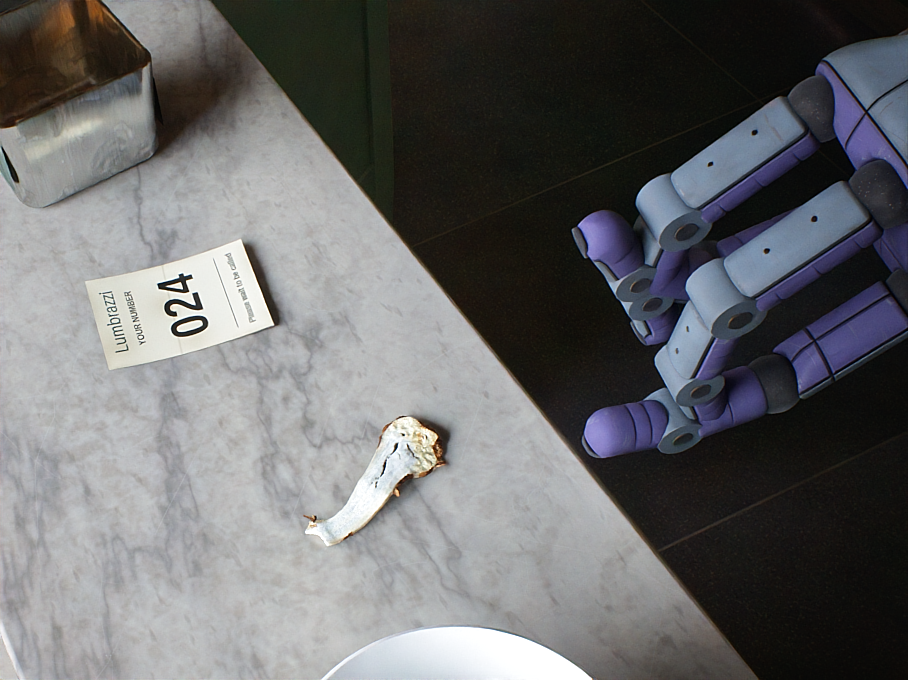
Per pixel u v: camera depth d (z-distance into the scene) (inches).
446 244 80.00
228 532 22.25
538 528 21.56
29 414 24.29
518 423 22.84
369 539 21.83
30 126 25.67
